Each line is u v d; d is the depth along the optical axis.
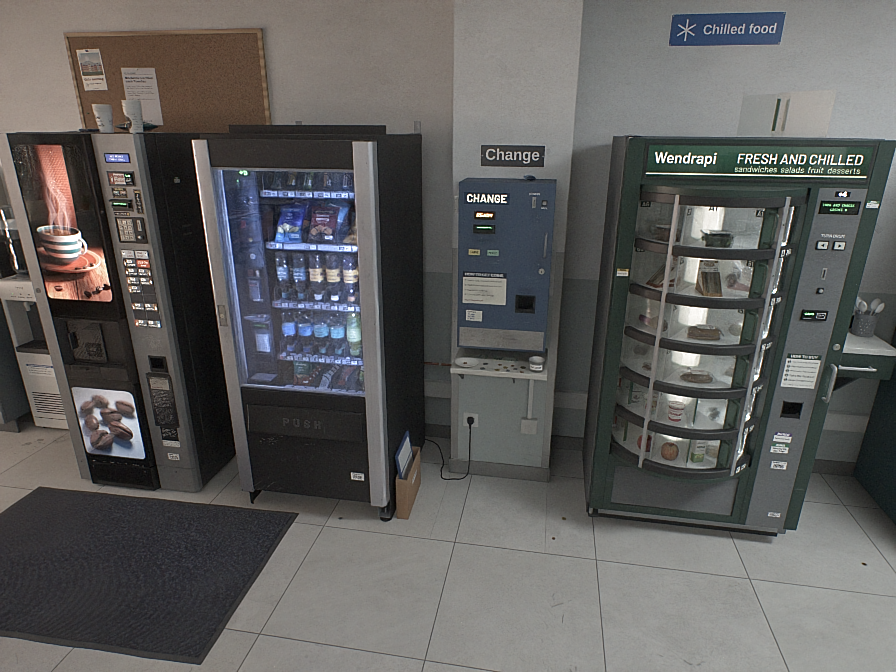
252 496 2.973
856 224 2.162
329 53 3.000
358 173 2.222
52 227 2.644
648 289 2.310
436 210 3.182
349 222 2.787
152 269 2.653
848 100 2.671
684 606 2.370
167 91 3.202
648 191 2.223
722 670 2.088
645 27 2.713
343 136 2.263
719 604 2.381
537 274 2.559
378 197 2.309
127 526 2.812
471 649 2.166
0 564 2.562
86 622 2.264
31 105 3.389
